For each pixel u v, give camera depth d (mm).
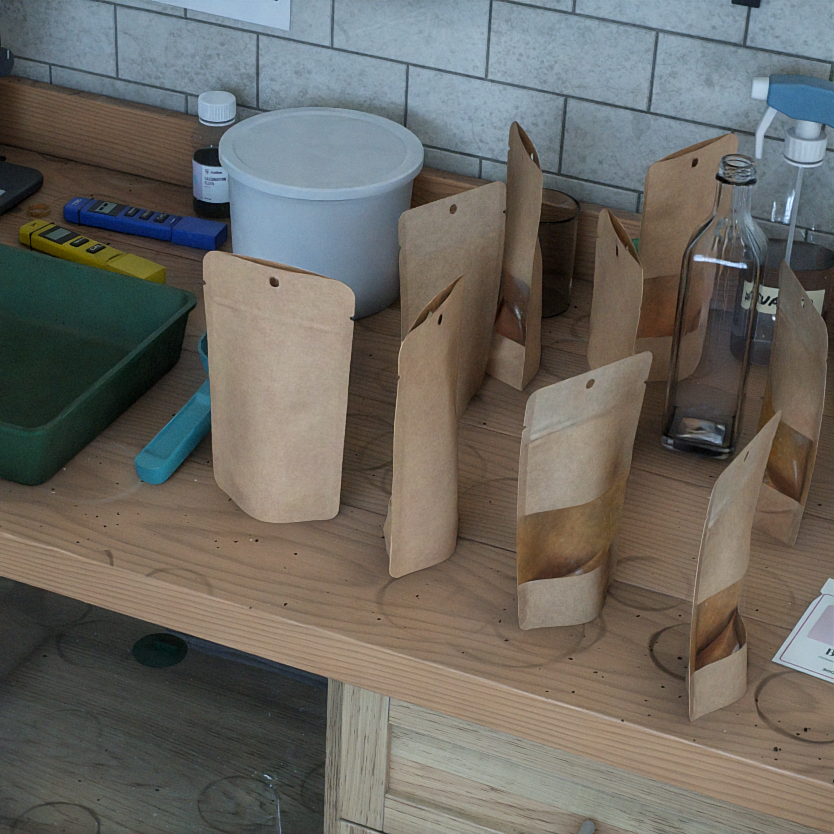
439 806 1496
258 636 1453
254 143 1797
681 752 1349
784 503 1531
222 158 1766
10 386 1684
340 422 1496
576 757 1413
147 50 1992
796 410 1497
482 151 1895
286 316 1465
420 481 1452
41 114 2052
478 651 1414
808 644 1434
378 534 1529
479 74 1860
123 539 1509
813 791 1320
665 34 1770
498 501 1574
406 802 1499
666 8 1759
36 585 1520
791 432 1552
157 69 1997
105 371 1711
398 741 1484
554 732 1385
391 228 1781
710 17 1747
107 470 1587
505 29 1829
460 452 1631
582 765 1414
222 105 1910
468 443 1643
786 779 1324
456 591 1472
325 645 1432
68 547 1498
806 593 1489
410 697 1422
